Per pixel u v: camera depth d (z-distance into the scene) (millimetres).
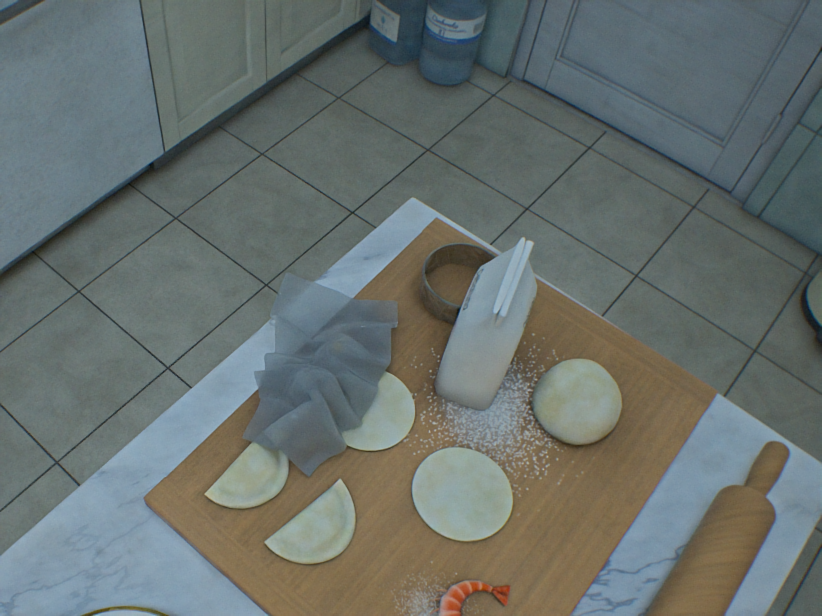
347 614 694
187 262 1932
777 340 1775
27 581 733
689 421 788
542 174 2072
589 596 714
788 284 1863
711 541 685
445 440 783
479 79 2288
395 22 2205
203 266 1924
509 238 1953
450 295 880
